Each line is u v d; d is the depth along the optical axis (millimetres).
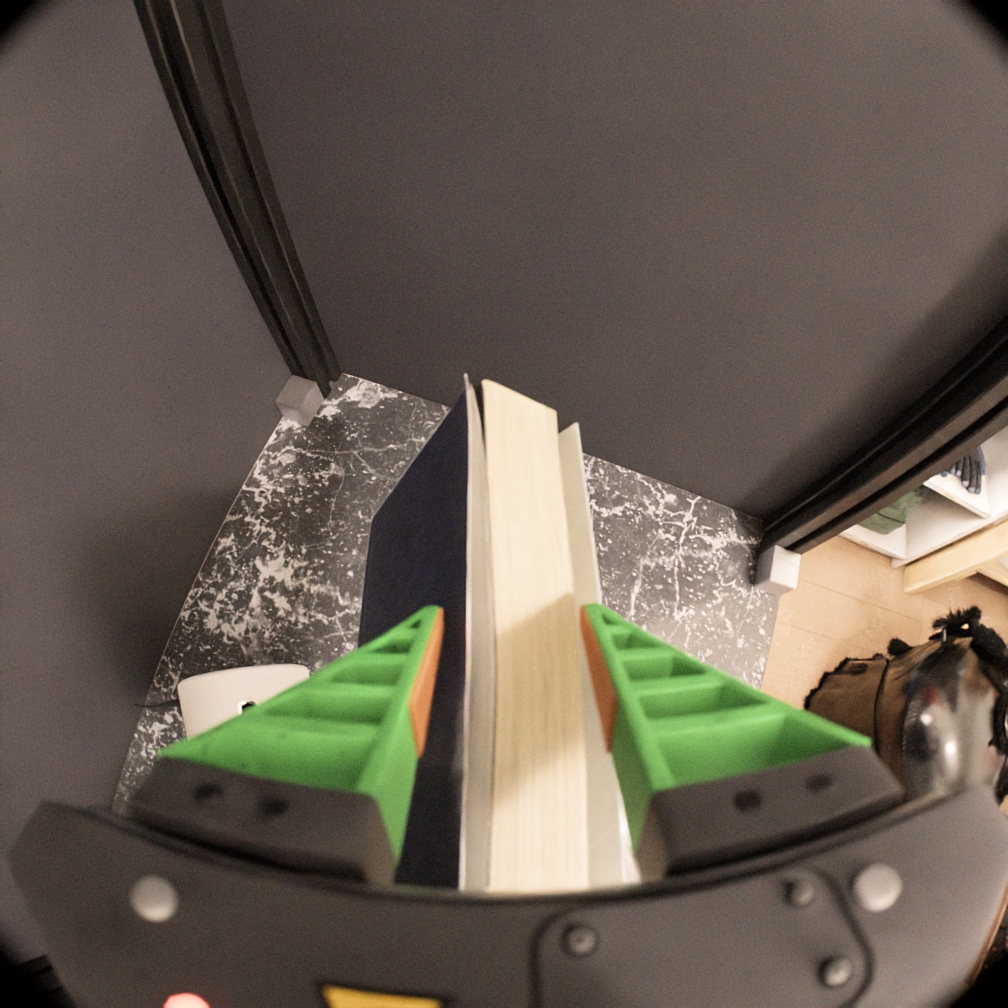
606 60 174
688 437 436
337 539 488
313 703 87
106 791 343
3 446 199
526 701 114
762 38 132
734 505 506
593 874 108
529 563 136
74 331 231
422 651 104
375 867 53
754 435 393
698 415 402
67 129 150
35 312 193
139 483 345
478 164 261
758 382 337
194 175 270
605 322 351
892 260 198
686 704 86
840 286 233
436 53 194
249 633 446
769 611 471
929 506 1098
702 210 235
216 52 189
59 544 267
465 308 393
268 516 494
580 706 122
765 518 503
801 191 195
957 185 137
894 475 295
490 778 98
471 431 160
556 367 421
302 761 75
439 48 191
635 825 65
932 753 613
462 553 134
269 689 329
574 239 292
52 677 271
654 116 195
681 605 473
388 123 246
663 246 270
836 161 169
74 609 293
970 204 139
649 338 347
